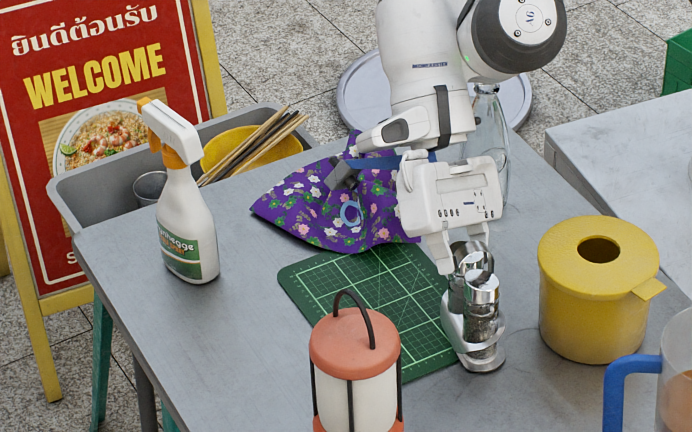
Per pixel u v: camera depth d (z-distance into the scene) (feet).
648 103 7.113
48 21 8.218
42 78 8.327
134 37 8.441
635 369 4.897
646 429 5.479
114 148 8.648
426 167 5.419
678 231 6.421
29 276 8.727
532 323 5.910
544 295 5.680
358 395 5.083
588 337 5.634
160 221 6.063
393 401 5.209
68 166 8.582
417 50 5.549
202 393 5.693
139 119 8.639
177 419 5.636
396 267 6.166
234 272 6.196
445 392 5.651
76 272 8.852
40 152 8.486
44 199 8.602
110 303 6.092
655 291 5.469
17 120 8.364
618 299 5.494
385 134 5.516
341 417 5.163
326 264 6.195
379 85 11.343
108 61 8.436
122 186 7.858
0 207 8.499
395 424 5.301
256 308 6.031
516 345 5.823
